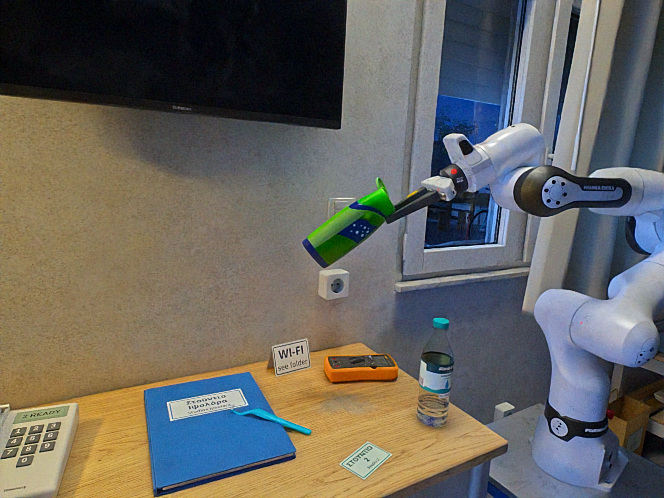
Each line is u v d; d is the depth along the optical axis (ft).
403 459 2.464
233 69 2.834
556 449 3.013
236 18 2.785
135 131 2.836
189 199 3.090
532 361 5.697
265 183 3.359
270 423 2.661
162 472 2.199
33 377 2.800
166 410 2.744
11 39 2.242
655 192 3.029
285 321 3.678
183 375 3.309
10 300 2.660
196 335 3.303
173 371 3.263
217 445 2.430
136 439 2.523
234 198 3.256
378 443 2.597
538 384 5.874
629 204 3.014
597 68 4.264
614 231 4.843
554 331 3.032
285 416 2.828
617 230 5.355
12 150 2.529
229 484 2.207
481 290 4.906
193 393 2.960
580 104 4.380
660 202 3.072
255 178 3.310
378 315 4.194
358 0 3.472
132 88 2.561
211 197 3.167
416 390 3.249
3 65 2.245
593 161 4.746
